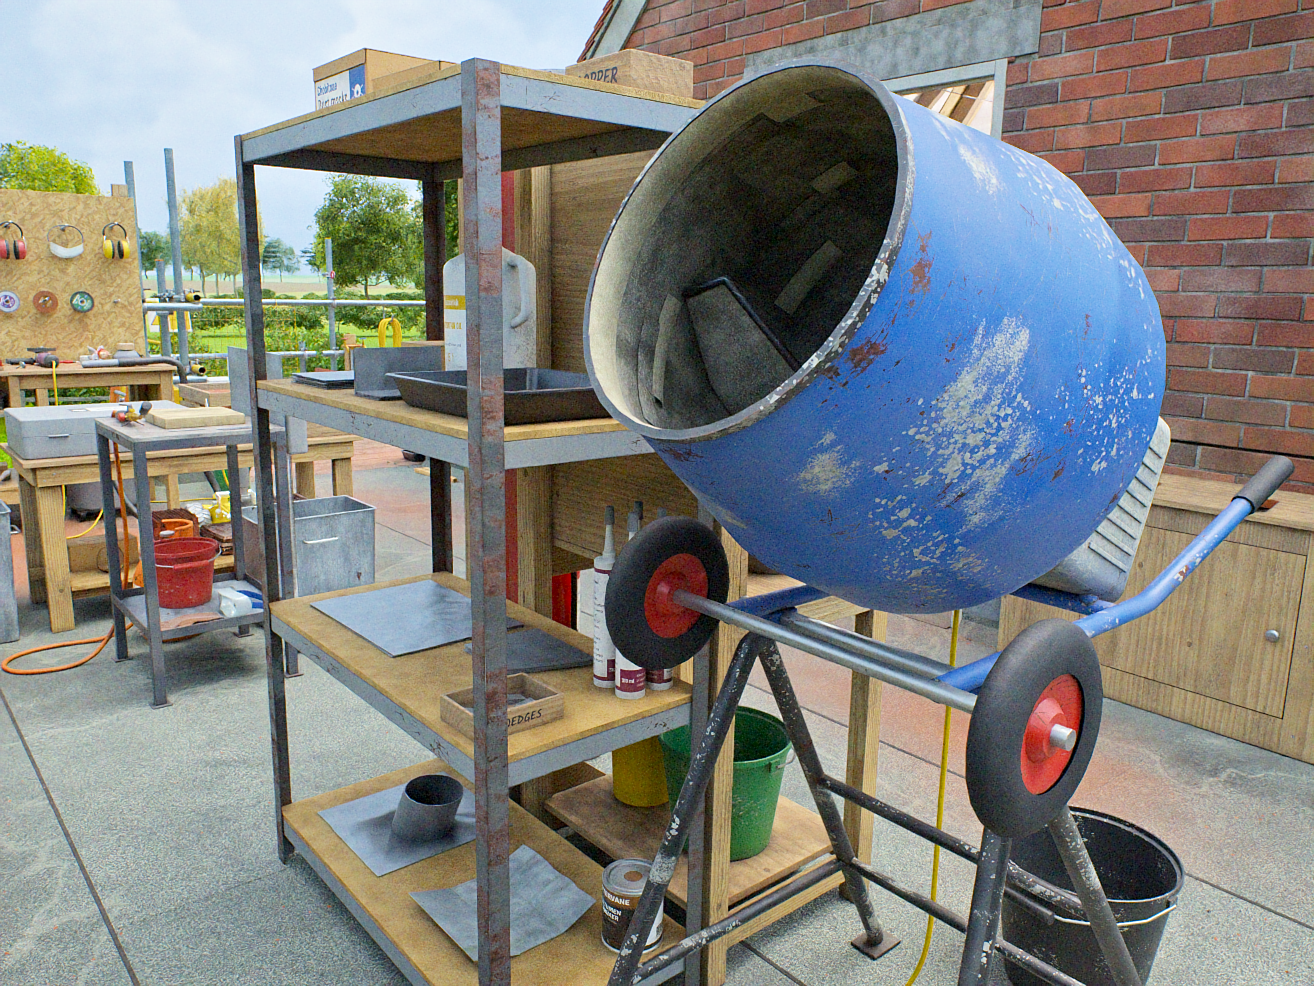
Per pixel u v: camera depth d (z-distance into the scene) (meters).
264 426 1.975
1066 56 3.165
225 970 1.792
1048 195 0.958
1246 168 2.807
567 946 1.690
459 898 1.811
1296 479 2.798
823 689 3.123
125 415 2.965
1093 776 2.587
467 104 1.209
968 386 0.882
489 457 1.287
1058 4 3.164
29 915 1.939
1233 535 2.766
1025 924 1.715
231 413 3.051
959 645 3.550
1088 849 1.894
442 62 1.510
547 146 1.785
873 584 1.046
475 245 1.231
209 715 2.849
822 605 1.805
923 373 0.864
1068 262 0.927
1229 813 2.415
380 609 1.990
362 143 1.836
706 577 1.395
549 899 1.798
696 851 1.675
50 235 5.180
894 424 0.883
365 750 2.654
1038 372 0.905
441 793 2.079
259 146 1.768
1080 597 1.344
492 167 1.223
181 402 4.014
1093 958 1.652
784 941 1.903
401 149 1.905
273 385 1.853
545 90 1.258
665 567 1.345
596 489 1.919
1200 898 2.070
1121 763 2.664
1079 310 0.923
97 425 3.083
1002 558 1.014
